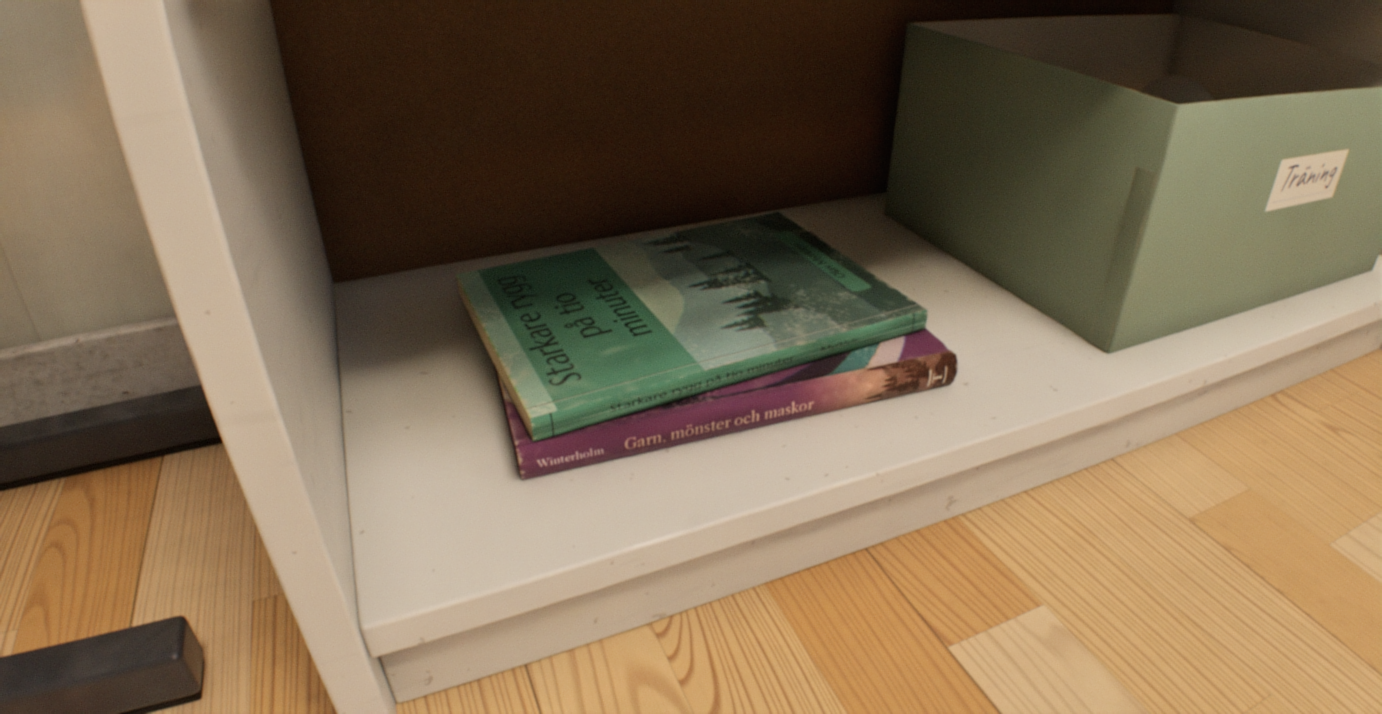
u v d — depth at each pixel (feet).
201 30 0.761
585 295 1.570
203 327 0.744
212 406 0.784
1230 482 1.665
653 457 1.330
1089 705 1.210
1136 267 1.520
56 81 1.482
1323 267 1.860
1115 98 1.473
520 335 1.436
